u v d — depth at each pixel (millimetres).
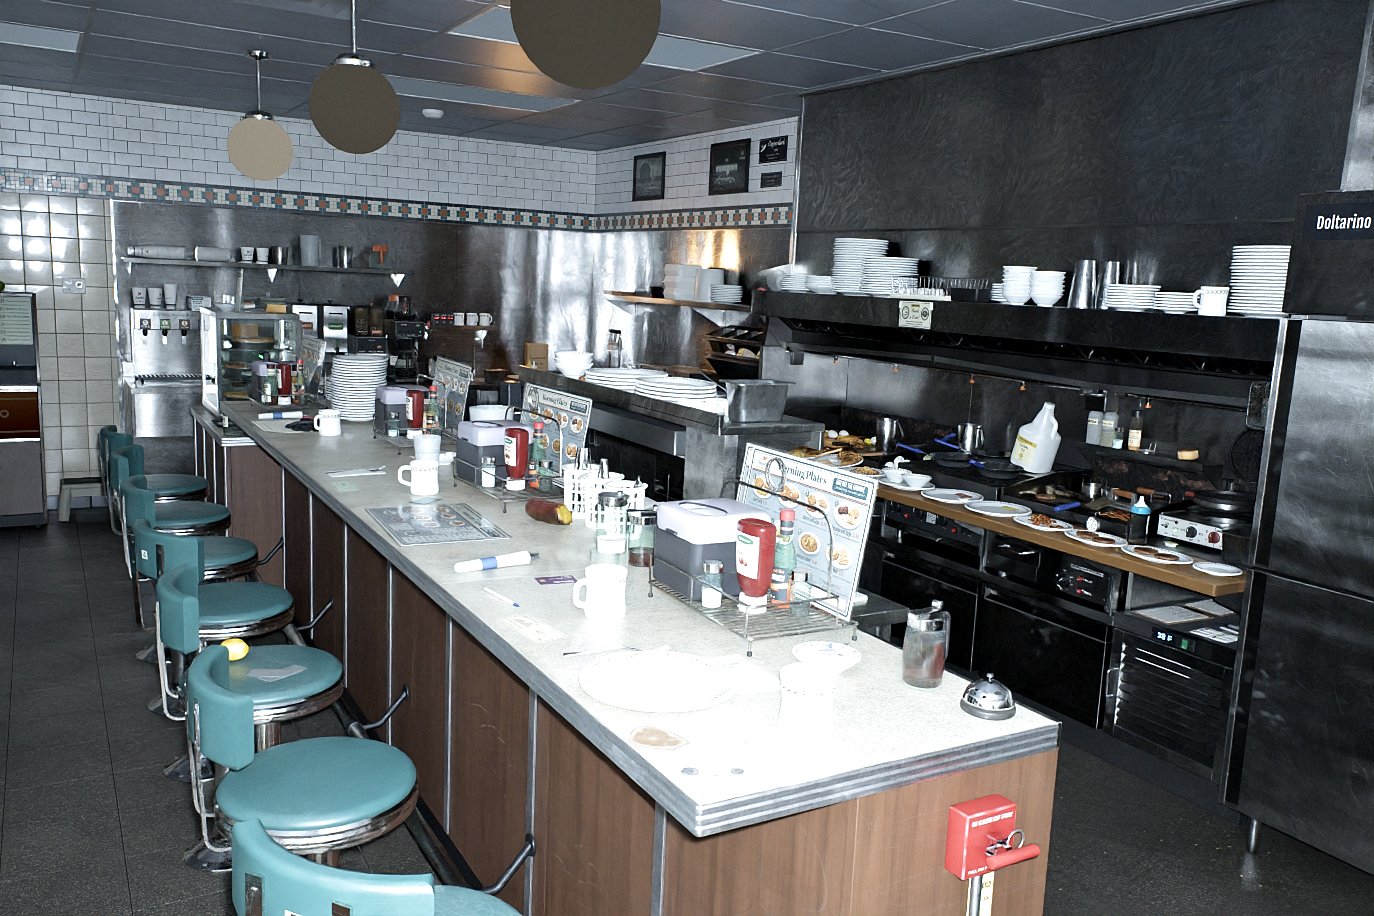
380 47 5105
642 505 2771
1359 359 3106
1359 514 3123
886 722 1687
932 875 1632
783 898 1707
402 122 7743
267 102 7128
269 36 4991
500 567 2460
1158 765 3997
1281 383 3331
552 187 8849
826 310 5321
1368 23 3376
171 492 4628
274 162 5367
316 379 4821
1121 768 4139
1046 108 4434
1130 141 4099
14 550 6454
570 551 2627
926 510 4510
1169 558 3631
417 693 3415
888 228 5276
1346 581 3163
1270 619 3360
